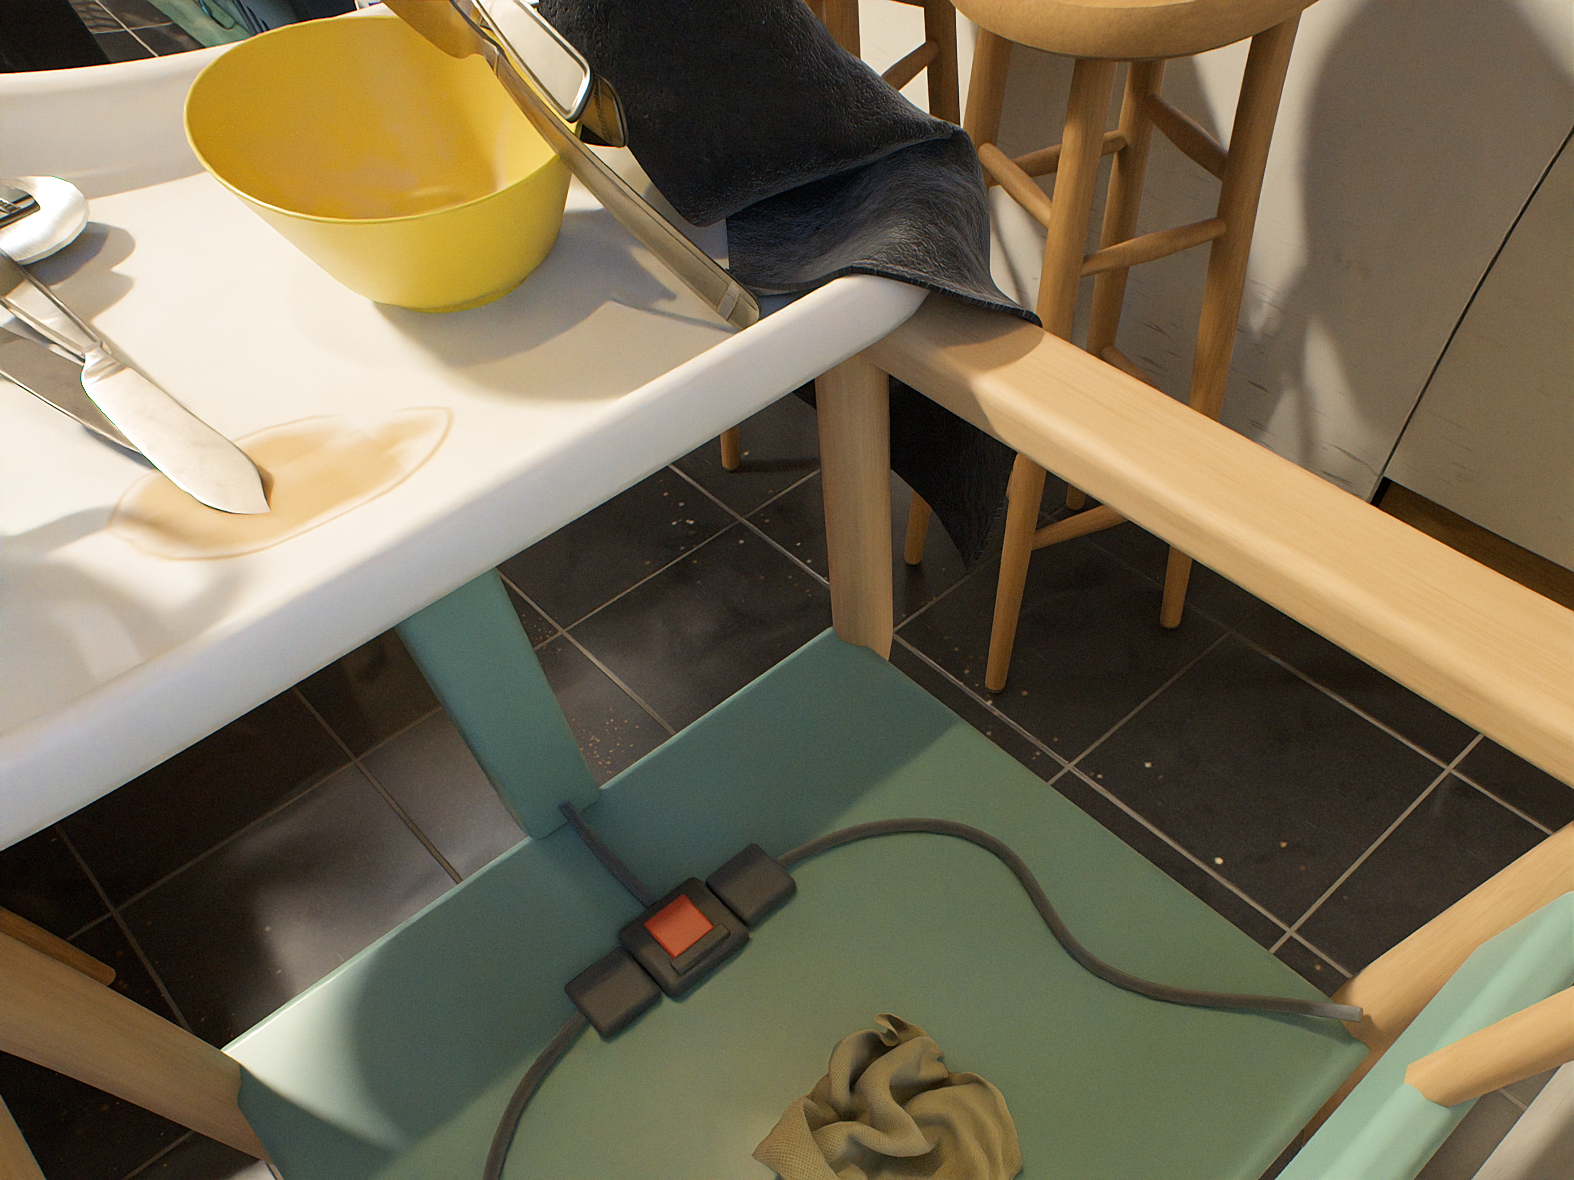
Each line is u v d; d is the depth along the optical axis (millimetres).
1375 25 920
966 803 465
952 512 483
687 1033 412
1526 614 265
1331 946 1041
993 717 1212
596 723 1232
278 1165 394
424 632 345
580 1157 388
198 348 335
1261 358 1159
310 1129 398
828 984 421
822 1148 353
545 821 453
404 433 307
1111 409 315
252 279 355
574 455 280
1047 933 429
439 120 358
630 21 307
